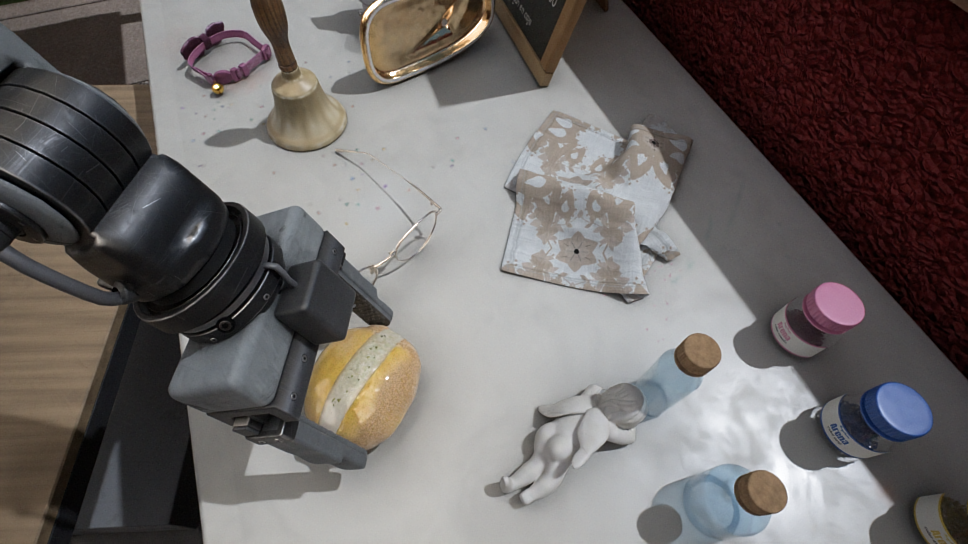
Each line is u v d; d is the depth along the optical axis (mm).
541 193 478
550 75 564
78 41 1755
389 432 349
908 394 342
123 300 220
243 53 595
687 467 373
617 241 442
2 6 1846
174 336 950
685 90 581
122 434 859
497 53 606
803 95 495
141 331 953
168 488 819
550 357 414
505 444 378
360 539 345
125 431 862
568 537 348
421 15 549
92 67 1689
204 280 233
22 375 487
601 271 446
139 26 1804
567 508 357
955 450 384
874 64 426
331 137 523
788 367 414
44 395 478
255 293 247
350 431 336
